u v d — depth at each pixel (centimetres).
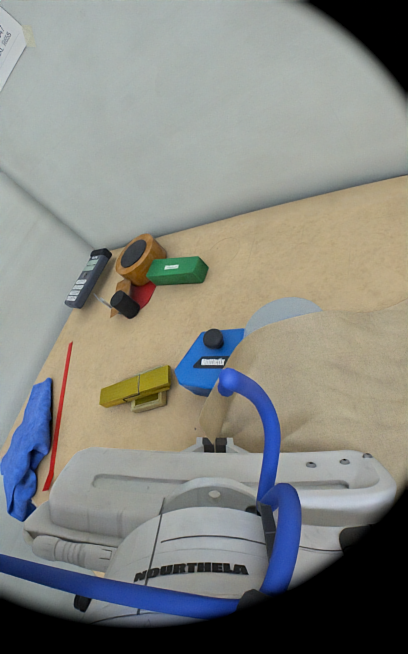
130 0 31.3
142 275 61.2
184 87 39.2
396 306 28.0
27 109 53.4
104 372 56.6
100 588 6.2
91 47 38.6
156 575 7.1
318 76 30.8
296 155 41.2
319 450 23.0
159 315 54.7
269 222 48.4
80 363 64.2
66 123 53.2
